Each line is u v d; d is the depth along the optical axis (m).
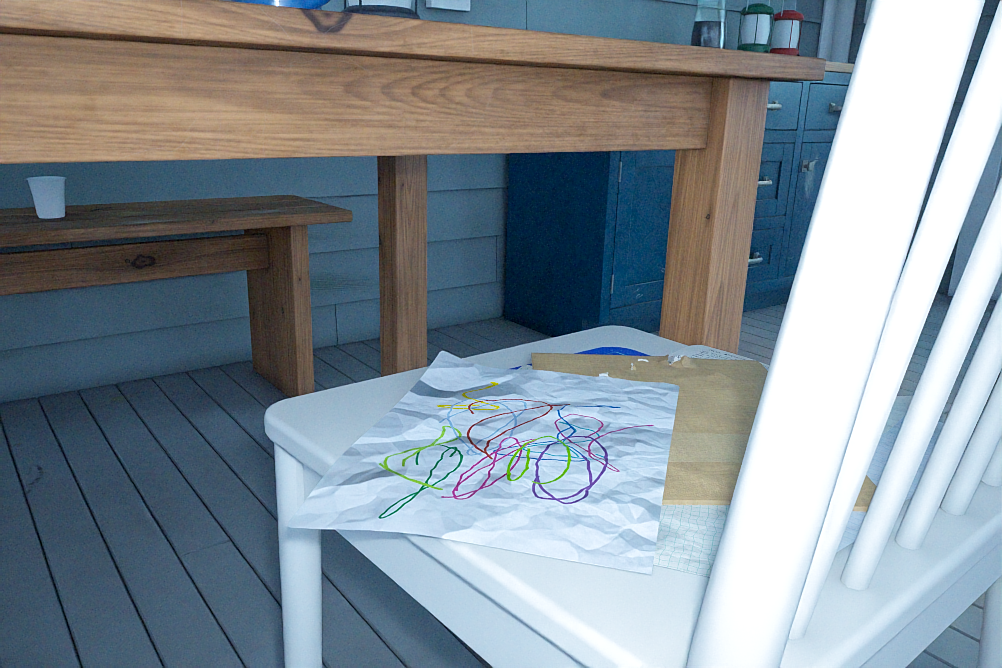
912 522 0.434
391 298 1.500
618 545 0.432
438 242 2.388
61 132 0.490
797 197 2.636
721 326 0.918
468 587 0.450
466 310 2.509
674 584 0.400
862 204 0.235
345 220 1.736
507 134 0.696
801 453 0.265
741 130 0.852
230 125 0.551
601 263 2.161
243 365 2.060
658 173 2.212
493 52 0.603
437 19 2.192
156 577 1.153
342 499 0.482
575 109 0.735
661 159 2.194
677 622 0.371
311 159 2.078
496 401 0.626
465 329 2.442
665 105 0.806
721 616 0.300
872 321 0.248
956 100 2.960
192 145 0.539
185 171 1.893
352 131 0.607
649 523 0.453
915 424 0.361
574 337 0.815
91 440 1.596
